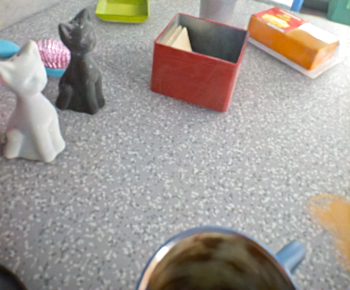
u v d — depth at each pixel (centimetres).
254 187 30.9
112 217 26.7
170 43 39.6
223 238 17.3
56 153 30.7
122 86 40.6
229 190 30.3
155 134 34.8
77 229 25.5
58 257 23.7
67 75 33.8
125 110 37.2
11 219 25.5
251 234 27.0
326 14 307.2
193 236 16.9
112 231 25.8
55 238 24.8
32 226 25.3
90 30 31.2
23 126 27.9
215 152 33.8
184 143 34.3
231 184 30.8
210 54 45.3
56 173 29.4
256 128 37.6
